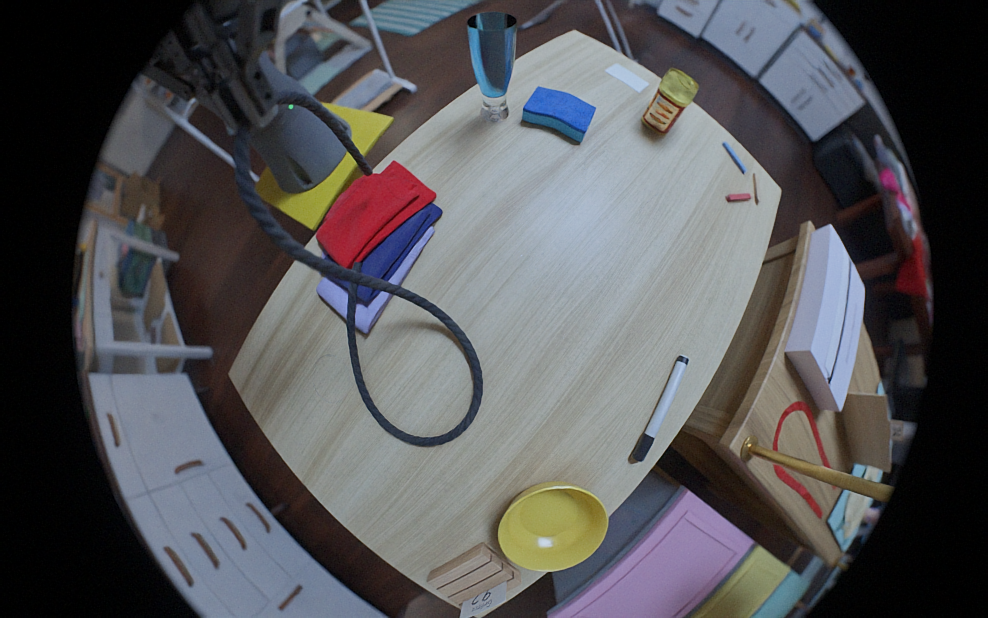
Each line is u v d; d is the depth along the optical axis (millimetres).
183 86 53
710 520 328
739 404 305
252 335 316
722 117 1222
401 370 311
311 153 445
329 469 291
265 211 120
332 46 1358
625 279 325
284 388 306
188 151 1283
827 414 249
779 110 1282
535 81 374
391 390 307
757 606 255
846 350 216
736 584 286
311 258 161
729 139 365
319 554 870
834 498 215
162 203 1208
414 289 324
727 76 1313
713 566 307
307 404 303
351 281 205
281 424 298
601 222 335
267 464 940
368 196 325
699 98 1241
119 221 707
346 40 1361
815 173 1198
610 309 319
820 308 228
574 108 333
